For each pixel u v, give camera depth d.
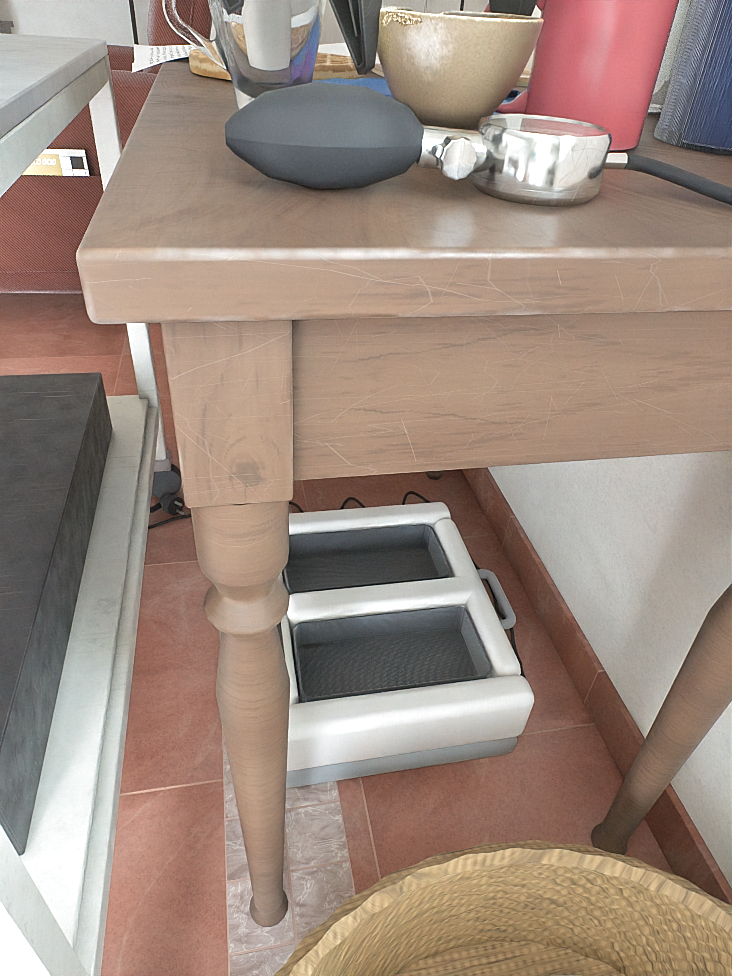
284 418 0.304
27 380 0.938
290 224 0.260
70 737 0.616
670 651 0.754
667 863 0.769
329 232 0.255
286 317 0.251
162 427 1.163
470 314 0.266
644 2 0.376
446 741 0.797
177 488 1.241
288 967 0.533
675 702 0.597
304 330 0.298
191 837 0.760
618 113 0.410
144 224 0.249
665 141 0.475
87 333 1.791
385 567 1.023
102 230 0.240
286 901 0.697
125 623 0.747
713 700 0.565
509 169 0.299
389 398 0.329
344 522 1.019
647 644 0.797
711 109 0.438
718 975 0.599
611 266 0.264
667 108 0.473
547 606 1.029
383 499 1.285
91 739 0.616
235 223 0.257
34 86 0.486
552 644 1.021
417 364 0.320
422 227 0.268
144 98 1.536
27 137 0.464
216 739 0.860
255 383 0.291
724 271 0.275
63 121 0.576
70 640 0.704
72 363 1.650
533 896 0.645
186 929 0.687
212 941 0.680
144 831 0.763
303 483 1.311
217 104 0.494
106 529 0.847
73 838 0.545
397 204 0.294
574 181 0.299
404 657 0.887
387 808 0.801
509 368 0.332
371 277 0.247
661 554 0.758
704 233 0.286
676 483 0.723
